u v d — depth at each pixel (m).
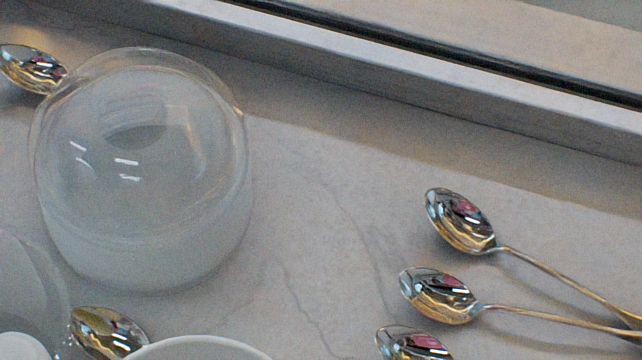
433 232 0.666
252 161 0.689
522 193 0.678
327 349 0.633
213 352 0.559
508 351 0.632
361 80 0.702
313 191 0.679
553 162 0.687
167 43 0.730
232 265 0.657
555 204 0.674
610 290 0.648
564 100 0.671
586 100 0.671
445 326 0.639
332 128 0.699
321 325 0.640
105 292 0.650
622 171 0.684
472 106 0.688
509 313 0.632
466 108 0.692
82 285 0.652
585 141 0.681
